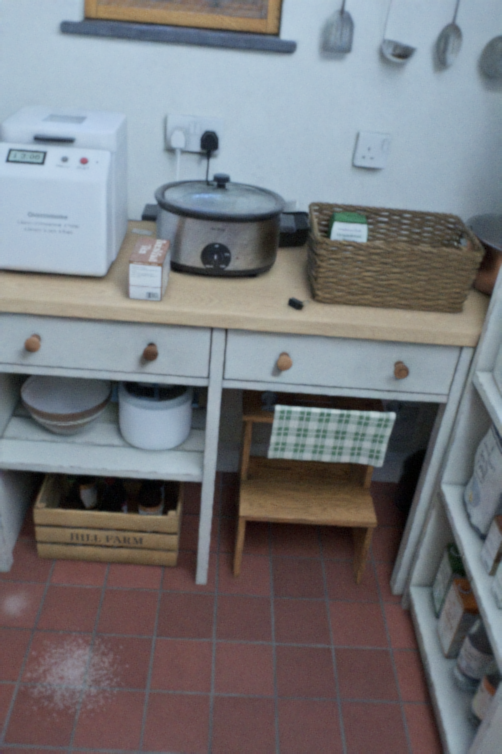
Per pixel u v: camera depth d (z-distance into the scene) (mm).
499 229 1855
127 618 1896
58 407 1976
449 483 1753
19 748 1567
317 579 2072
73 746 1583
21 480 2110
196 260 1648
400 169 1914
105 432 1926
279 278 1715
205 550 1945
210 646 1844
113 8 1747
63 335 1586
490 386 1526
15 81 1788
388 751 1638
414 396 1682
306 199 1958
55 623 1861
